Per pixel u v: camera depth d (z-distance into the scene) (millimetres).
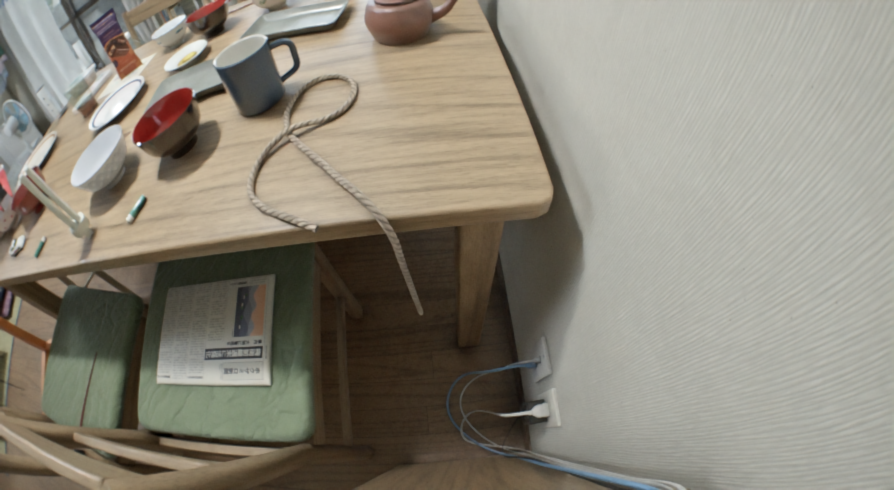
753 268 149
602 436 368
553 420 559
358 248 1129
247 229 337
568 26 341
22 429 161
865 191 69
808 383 102
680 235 220
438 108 411
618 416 329
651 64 215
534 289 669
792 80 98
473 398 896
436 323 1002
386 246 1129
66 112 598
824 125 86
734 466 147
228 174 378
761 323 142
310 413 497
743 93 135
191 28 554
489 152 373
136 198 374
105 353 521
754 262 148
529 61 508
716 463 166
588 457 411
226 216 347
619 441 322
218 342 536
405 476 568
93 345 528
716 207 178
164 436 508
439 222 351
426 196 347
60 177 434
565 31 353
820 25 68
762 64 114
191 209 356
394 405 893
